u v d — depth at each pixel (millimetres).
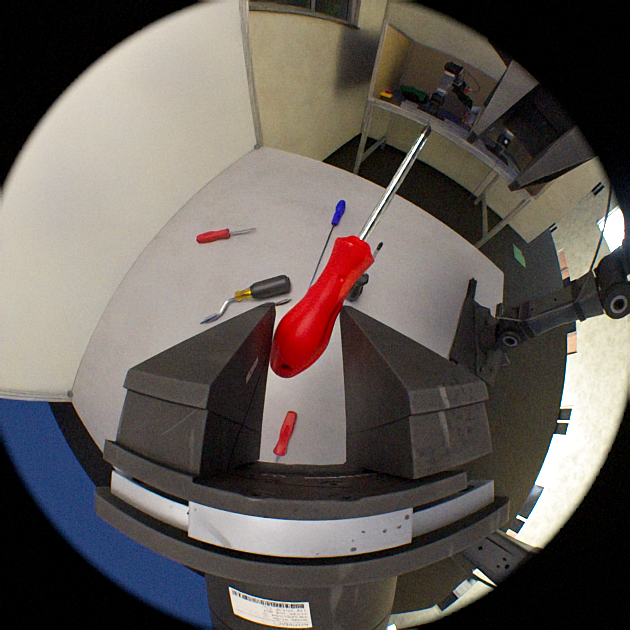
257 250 482
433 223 536
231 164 590
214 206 526
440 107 937
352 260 99
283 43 338
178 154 386
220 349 54
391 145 1787
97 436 316
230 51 204
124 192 316
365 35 454
